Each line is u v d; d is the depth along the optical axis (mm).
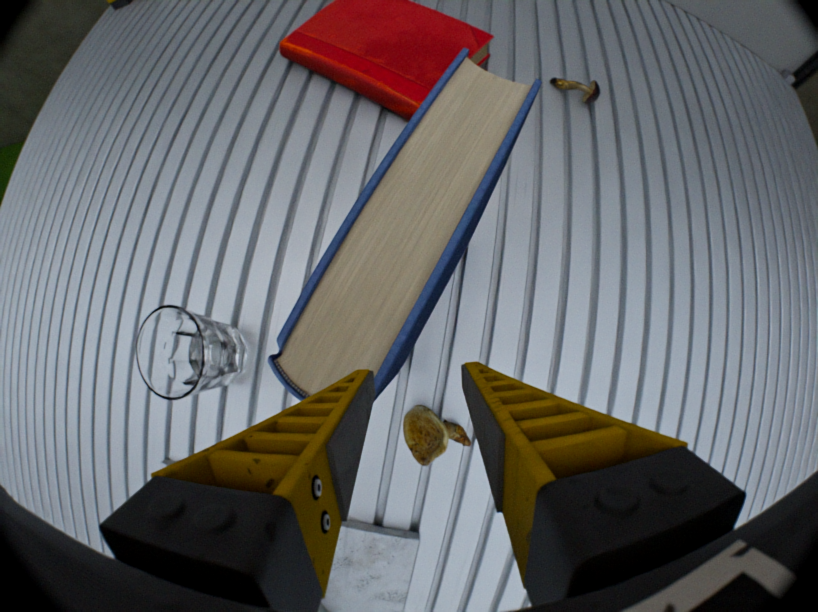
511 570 303
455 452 330
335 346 120
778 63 417
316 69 387
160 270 366
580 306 352
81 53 470
